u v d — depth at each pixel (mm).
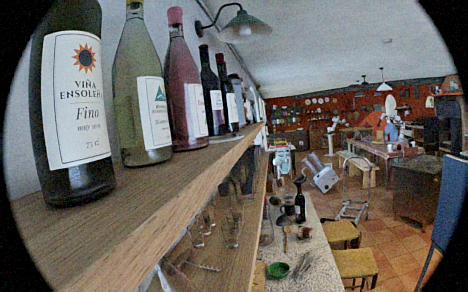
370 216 2827
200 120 393
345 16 1340
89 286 57
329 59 2799
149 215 114
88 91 141
